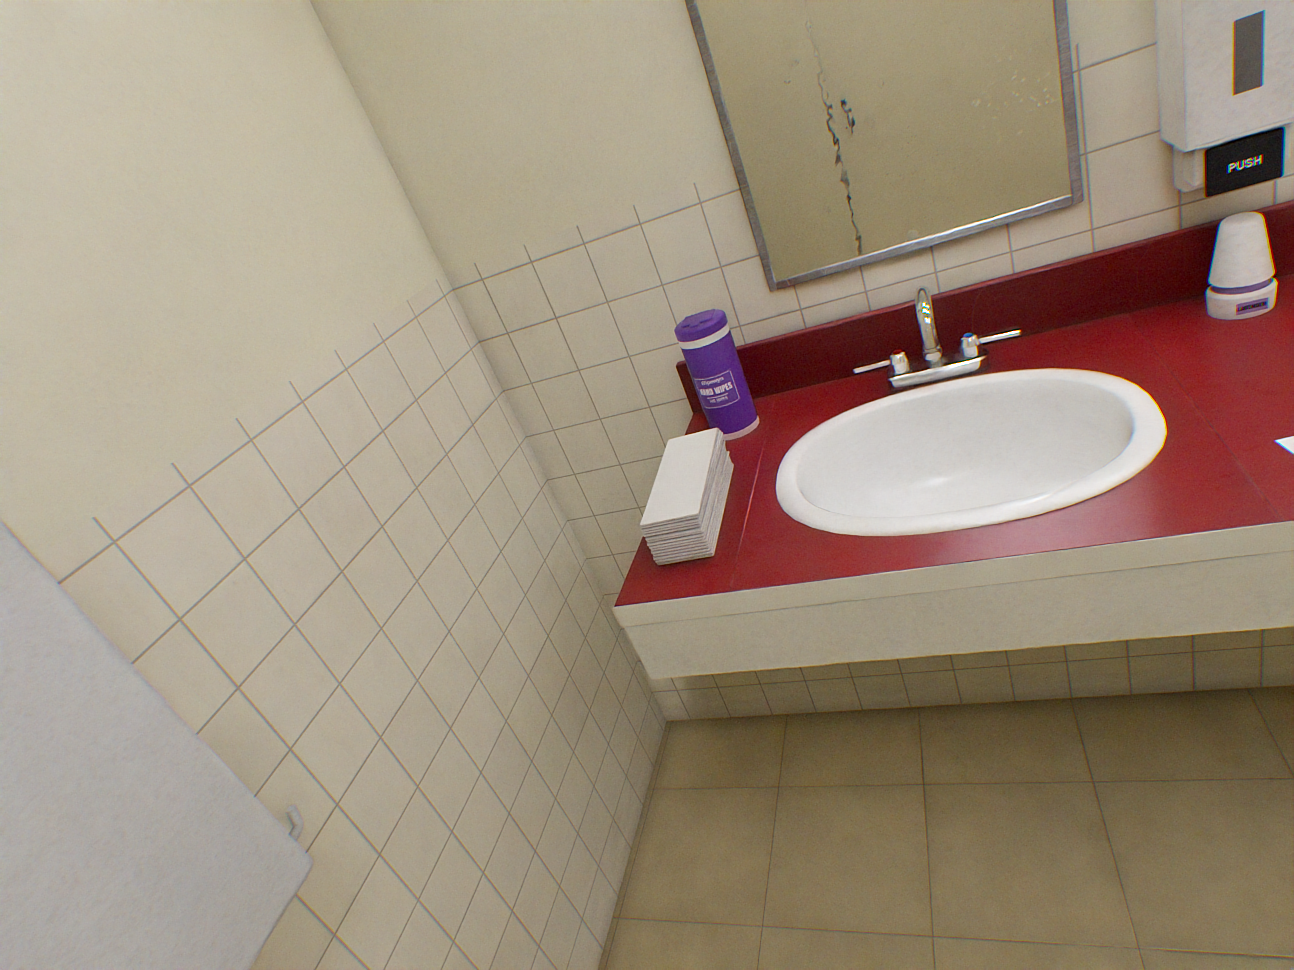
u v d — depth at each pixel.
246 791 0.757
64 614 0.634
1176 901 1.209
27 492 0.717
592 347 1.406
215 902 0.708
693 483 1.024
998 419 1.109
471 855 1.192
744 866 1.532
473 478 1.369
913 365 1.185
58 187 0.792
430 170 1.295
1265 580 0.733
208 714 0.842
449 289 1.402
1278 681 1.435
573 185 1.249
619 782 1.668
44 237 0.771
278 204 1.061
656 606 0.954
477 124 1.233
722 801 1.682
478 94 1.206
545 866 1.366
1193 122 0.915
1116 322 1.115
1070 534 0.782
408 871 1.068
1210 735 1.410
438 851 1.128
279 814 0.900
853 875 1.435
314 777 0.953
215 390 0.920
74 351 0.778
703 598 0.927
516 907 1.271
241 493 0.928
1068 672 1.546
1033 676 1.574
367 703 1.053
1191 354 0.975
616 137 1.190
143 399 0.836
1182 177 1.002
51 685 0.617
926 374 1.156
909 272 1.193
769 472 1.118
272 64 1.096
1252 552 0.719
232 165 1.001
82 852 0.616
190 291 0.912
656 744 1.872
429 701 1.166
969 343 1.125
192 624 0.843
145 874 0.657
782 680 1.764
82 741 0.630
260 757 0.890
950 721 1.641
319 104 1.171
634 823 1.699
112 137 0.855
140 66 0.903
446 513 1.282
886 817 1.509
